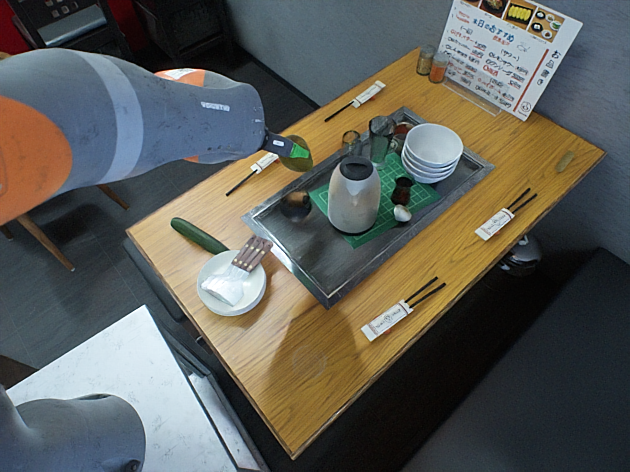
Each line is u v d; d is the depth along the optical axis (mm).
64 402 680
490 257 992
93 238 1907
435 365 1537
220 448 787
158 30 2201
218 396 1370
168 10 2060
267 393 845
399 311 904
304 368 869
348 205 944
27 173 289
